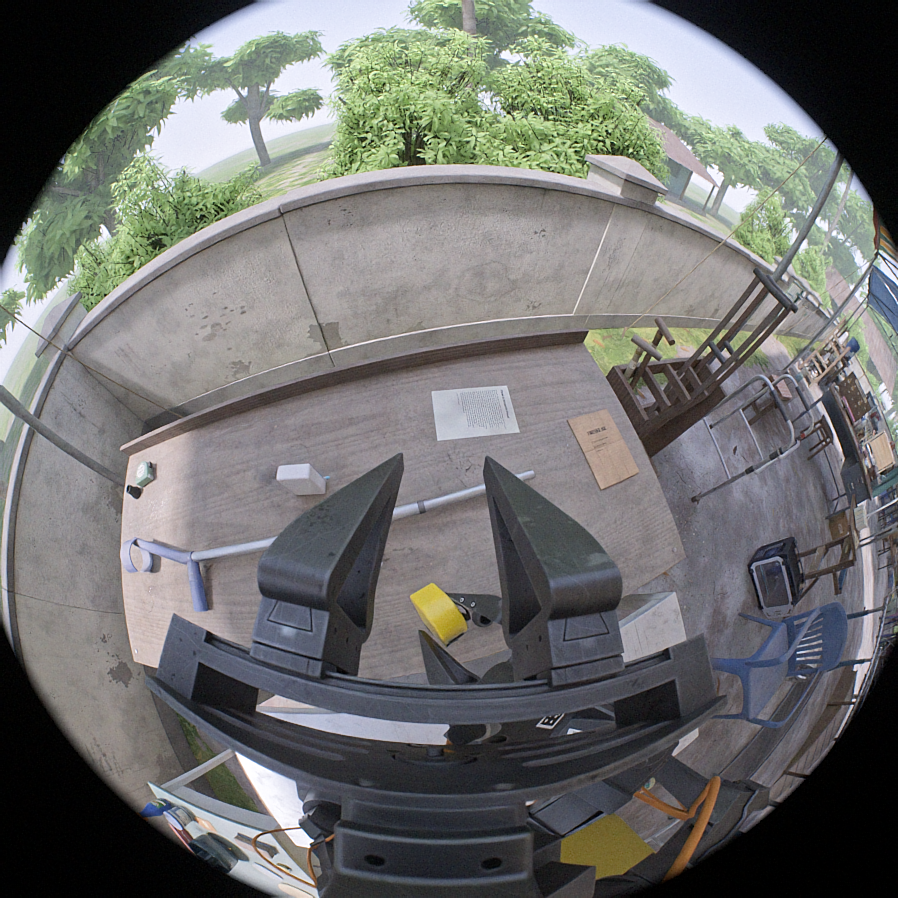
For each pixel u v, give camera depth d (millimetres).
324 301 1260
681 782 100
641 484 602
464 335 1762
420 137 1948
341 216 902
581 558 67
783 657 431
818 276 3006
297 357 1508
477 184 912
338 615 63
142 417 1283
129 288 615
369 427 635
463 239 1166
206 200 1503
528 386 702
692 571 1231
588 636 56
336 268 1122
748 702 496
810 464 1604
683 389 883
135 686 491
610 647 53
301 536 68
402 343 1682
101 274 1160
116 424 1014
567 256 1352
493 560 527
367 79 1203
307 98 4517
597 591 59
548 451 629
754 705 462
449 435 634
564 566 64
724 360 754
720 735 646
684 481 1476
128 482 522
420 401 669
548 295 1610
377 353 1694
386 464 114
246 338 1246
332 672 50
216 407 588
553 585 60
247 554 496
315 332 1404
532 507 90
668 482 1470
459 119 1564
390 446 618
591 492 591
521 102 1650
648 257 1381
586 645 54
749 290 553
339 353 1594
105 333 681
